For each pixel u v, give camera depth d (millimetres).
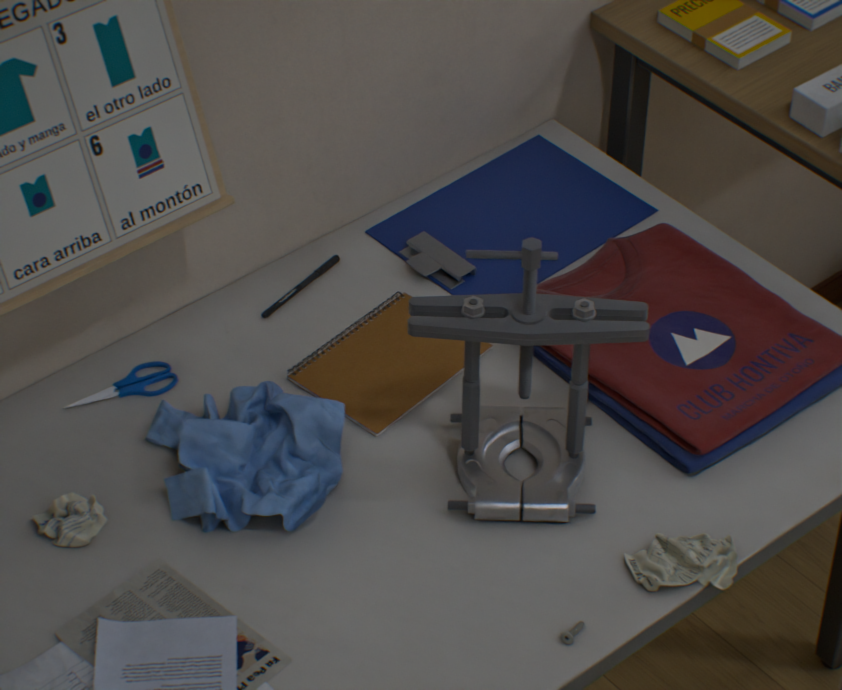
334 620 2234
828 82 2641
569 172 2818
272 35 2467
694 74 2734
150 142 2305
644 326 2222
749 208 3408
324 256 2689
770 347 2508
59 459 2413
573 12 2825
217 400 2487
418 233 2720
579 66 2899
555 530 2332
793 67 2745
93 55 2238
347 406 2470
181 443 2350
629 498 2370
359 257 2687
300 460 2383
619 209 2759
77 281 2469
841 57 2761
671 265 2624
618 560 2300
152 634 2217
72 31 2216
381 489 2378
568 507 2324
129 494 2372
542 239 2711
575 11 2827
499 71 2787
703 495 2374
